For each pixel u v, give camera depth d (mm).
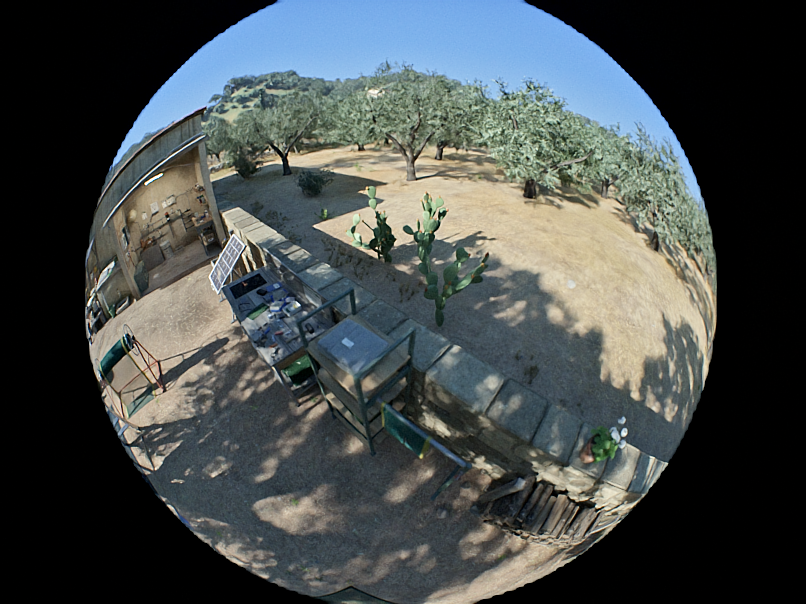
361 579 1105
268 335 2261
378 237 4653
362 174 11163
